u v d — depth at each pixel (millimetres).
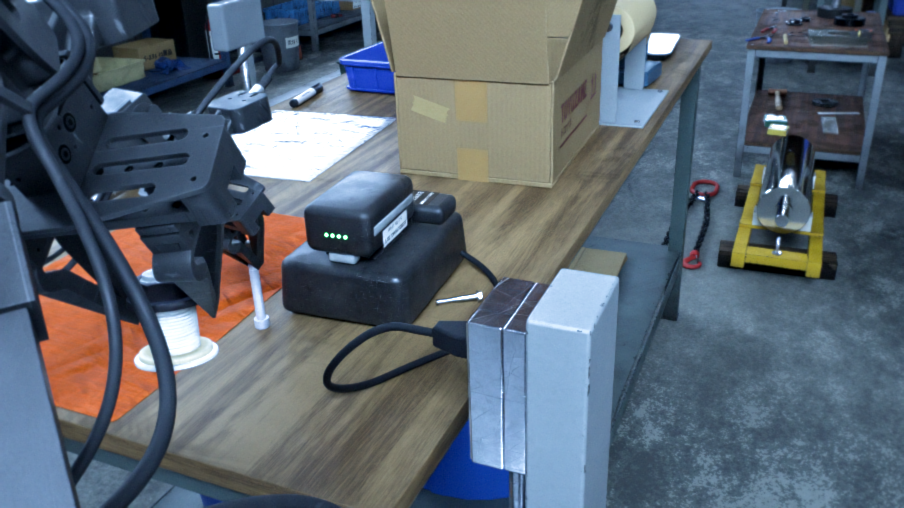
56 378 791
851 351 2265
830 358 2238
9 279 219
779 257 2558
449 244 934
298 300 873
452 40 1149
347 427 707
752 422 1998
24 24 305
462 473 1445
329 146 1430
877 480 1795
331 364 684
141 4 389
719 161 3716
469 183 1238
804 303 2517
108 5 366
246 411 733
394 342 831
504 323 581
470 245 1036
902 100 4521
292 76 5577
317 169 1322
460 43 1147
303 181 1273
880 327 2373
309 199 1202
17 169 334
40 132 268
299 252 882
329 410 730
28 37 303
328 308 862
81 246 415
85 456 238
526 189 1207
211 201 338
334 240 832
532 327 557
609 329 601
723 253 2736
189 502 1489
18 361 212
